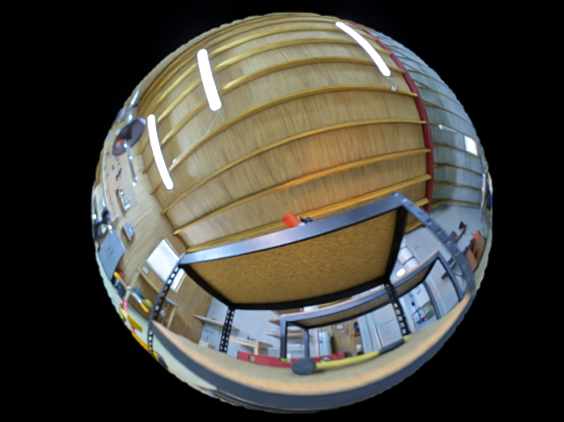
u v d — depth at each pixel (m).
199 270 0.488
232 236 2.428
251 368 0.158
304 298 0.575
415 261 0.678
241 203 1.979
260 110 1.443
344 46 0.652
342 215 0.334
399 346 0.115
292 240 0.321
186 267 0.461
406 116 1.274
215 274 0.490
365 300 0.587
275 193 2.087
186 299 1.990
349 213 0.330
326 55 0.878
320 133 1.633
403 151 1.621
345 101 1.349
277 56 0.923
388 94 1.130
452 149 1.226
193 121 1.395
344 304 0.640
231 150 1.729
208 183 1.969
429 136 1.211
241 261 0.431
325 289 0.531
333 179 1.971
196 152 1.682
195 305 2.147
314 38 0.551
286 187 1.864
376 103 1.284
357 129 1.562
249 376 0.085
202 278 0.521
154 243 1.727
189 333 1.414
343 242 0.387
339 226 0.303
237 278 0.491
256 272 0.461
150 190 1.820
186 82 0.882
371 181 1.963
